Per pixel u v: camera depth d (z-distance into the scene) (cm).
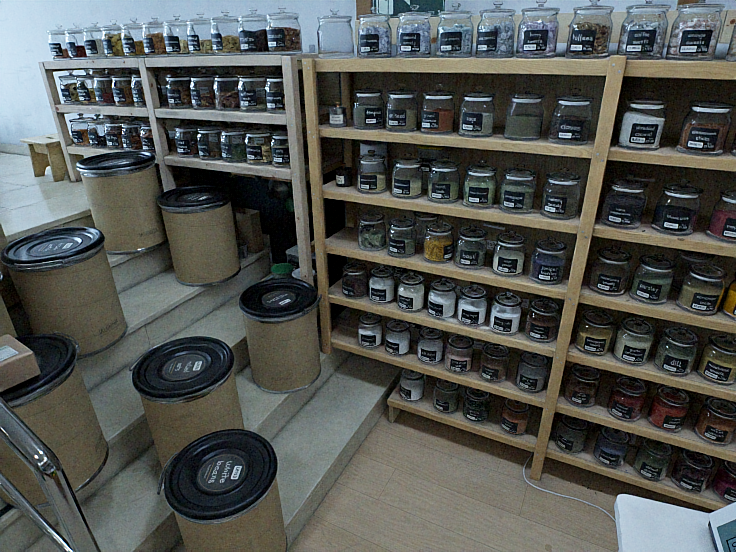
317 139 192.6
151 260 239.5
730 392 159.2
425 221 220.3
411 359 223.5
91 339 178.0
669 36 143.8
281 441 211.5
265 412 202.7
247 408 205.1
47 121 328.5
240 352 226.2
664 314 159.0
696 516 102.2
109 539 149.9
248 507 134.6
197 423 158.6
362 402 233.9
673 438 175.4
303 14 209.6
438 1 172.5
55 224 216.6
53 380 130.6
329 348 237.8
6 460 130.4
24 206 236.7
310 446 208.6
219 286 246.4
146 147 239.3
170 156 234.8
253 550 144.0
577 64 141.4
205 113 210.7
